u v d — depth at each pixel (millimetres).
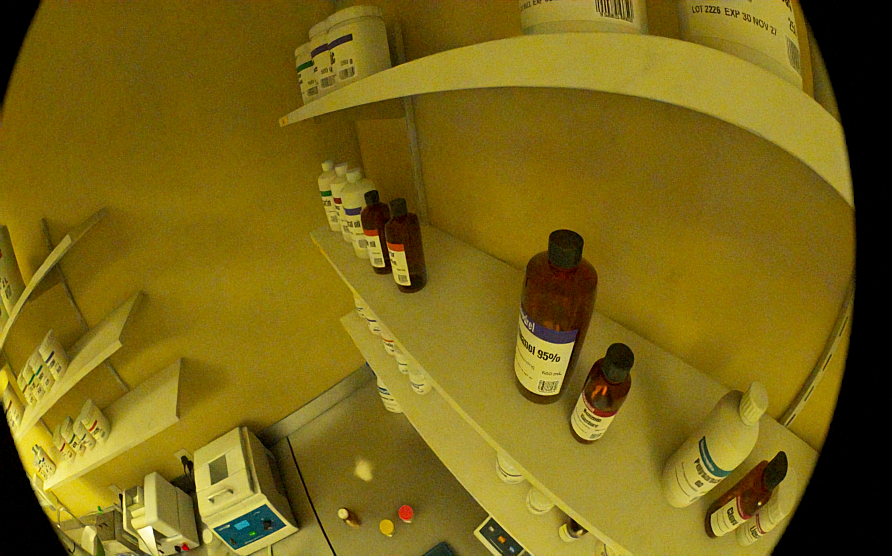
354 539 652
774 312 106
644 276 283
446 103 480
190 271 628
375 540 649
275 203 756
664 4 134
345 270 559
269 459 827
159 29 354
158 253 546
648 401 218
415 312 427
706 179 174
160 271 559
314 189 823
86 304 369
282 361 913
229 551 529
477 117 435
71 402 281
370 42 321
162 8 332
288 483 820
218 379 756
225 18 476
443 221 641
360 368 1159
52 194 215
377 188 879
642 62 54
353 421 1051
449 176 560
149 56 366
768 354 112
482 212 519
